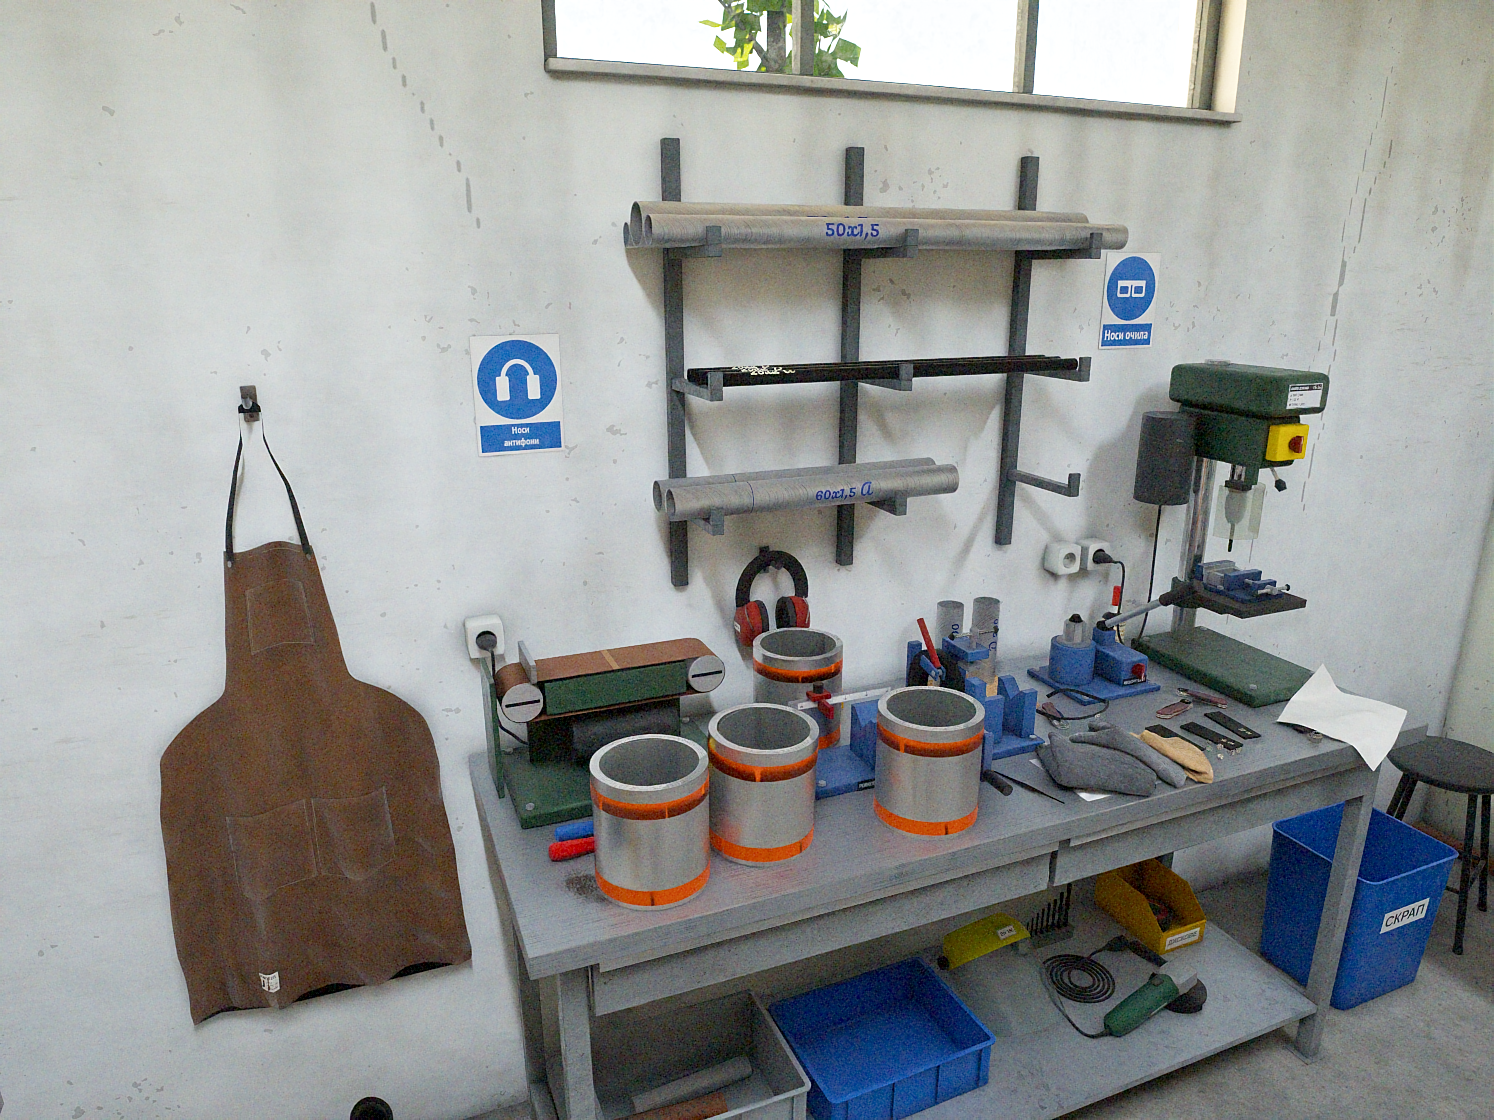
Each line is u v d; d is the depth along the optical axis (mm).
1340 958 2437
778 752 1511
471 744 1944
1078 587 2440
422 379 1728
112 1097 1856
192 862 1779
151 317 1546
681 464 1928
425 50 1592
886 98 1913
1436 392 2766
